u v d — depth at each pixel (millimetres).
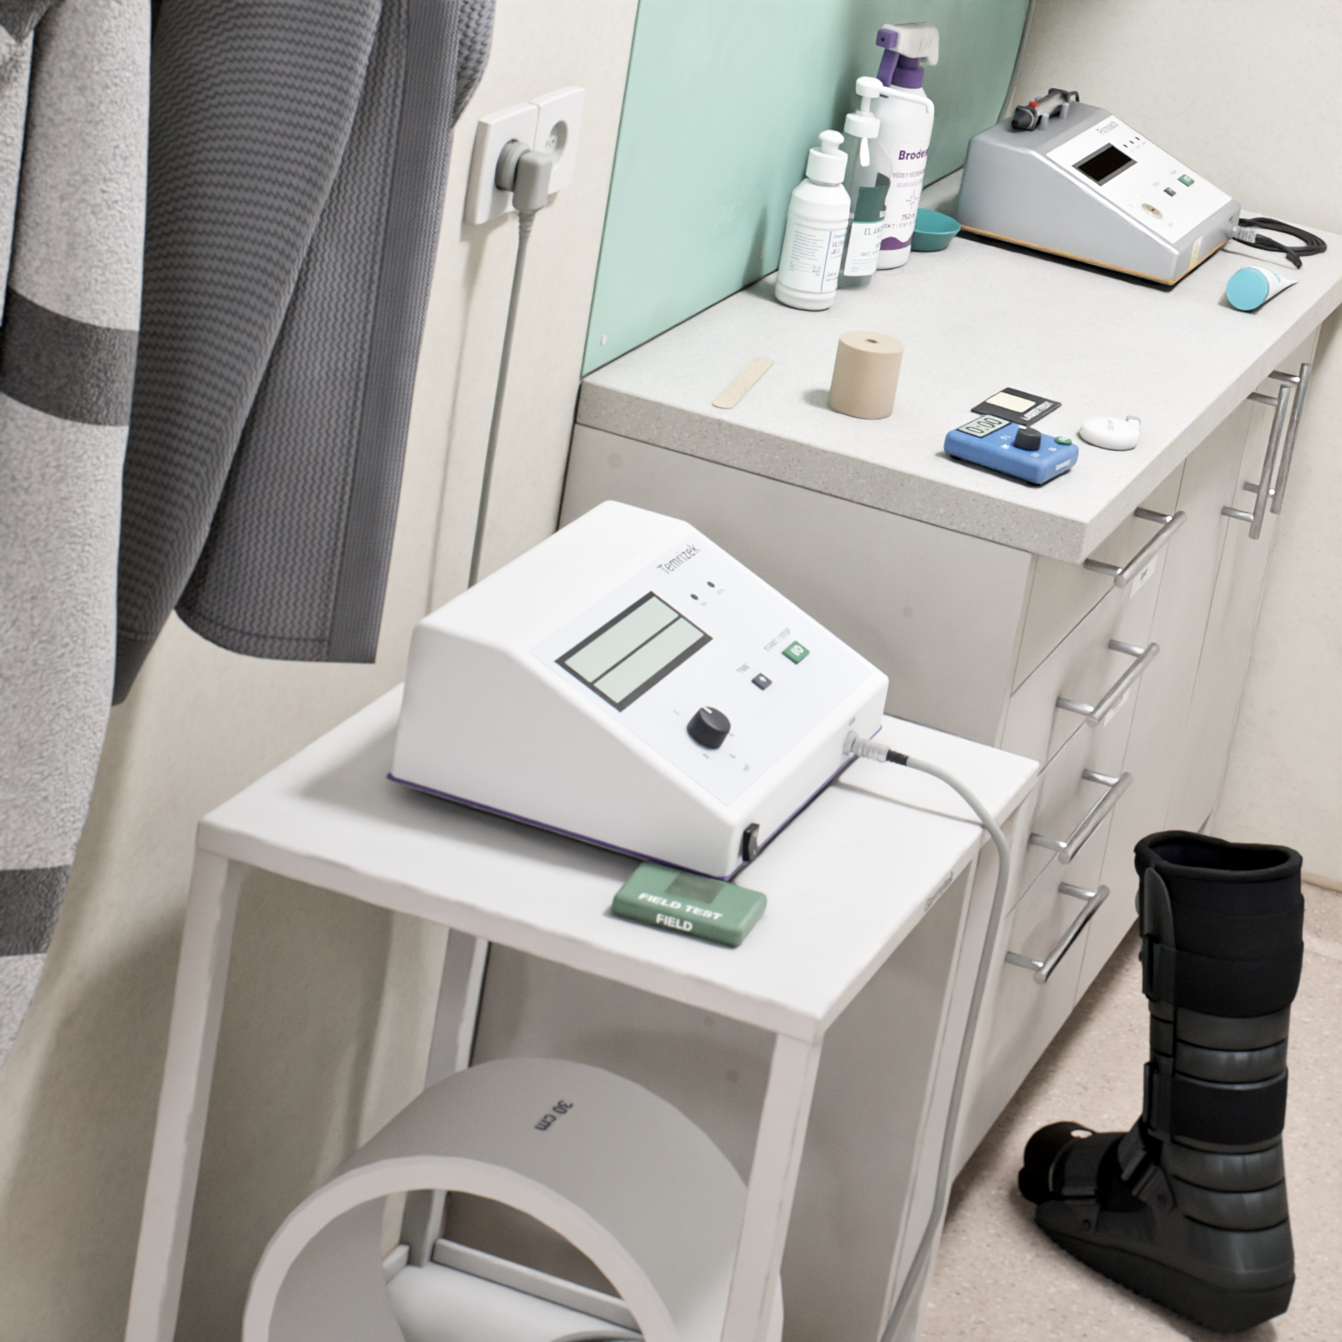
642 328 2886
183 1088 2261
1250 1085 3094
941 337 3082
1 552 1771
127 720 2195
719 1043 2879
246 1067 2511
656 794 2235
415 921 2749
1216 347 3222
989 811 2445
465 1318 2705
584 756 2244
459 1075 2459
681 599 2422
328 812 2252
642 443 2782
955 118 3620
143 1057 2345
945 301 3194
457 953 2687
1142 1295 3180
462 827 2267
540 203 2512
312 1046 2617
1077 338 3162
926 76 3482
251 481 2030
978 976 2449
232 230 1957
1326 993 3839
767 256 3148
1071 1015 3674
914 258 3314
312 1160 2675
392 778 2286
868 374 2810
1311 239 3670
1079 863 3213
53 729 1818
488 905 2171
